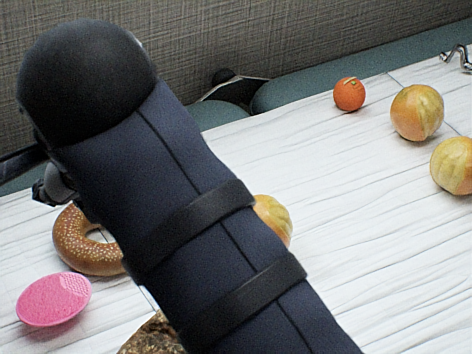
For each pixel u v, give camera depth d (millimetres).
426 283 985
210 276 452
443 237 1035
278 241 473
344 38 1381
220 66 1280
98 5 1113
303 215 1046
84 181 471
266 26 1281
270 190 1073
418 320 944
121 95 472
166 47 1208
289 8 1284
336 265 993
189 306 454
